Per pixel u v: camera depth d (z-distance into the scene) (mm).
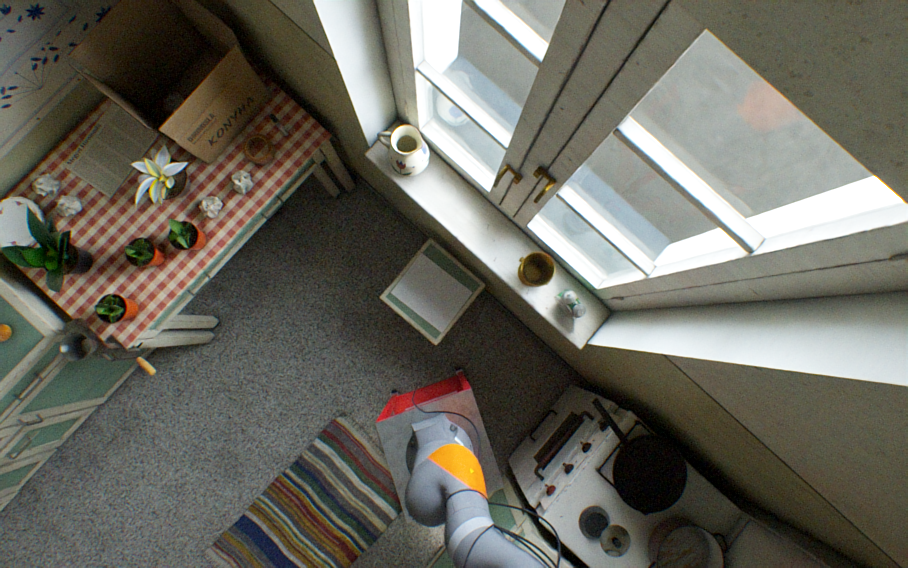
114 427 2527
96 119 1872
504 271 1739
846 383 647
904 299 652
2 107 1605
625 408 2335
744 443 1266
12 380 1702
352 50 1204
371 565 2524
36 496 2485
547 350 2651
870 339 650
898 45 290
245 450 2545
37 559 2461
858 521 1091
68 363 1952
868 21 291
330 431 2562
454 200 1752
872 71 312
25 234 1810
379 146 1757
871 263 661
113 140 1863
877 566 1282
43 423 2117
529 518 1946
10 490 2318
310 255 2640
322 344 2604
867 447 756
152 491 2510
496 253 1743
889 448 706
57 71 1666
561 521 1768
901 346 600
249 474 2536
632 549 1770
